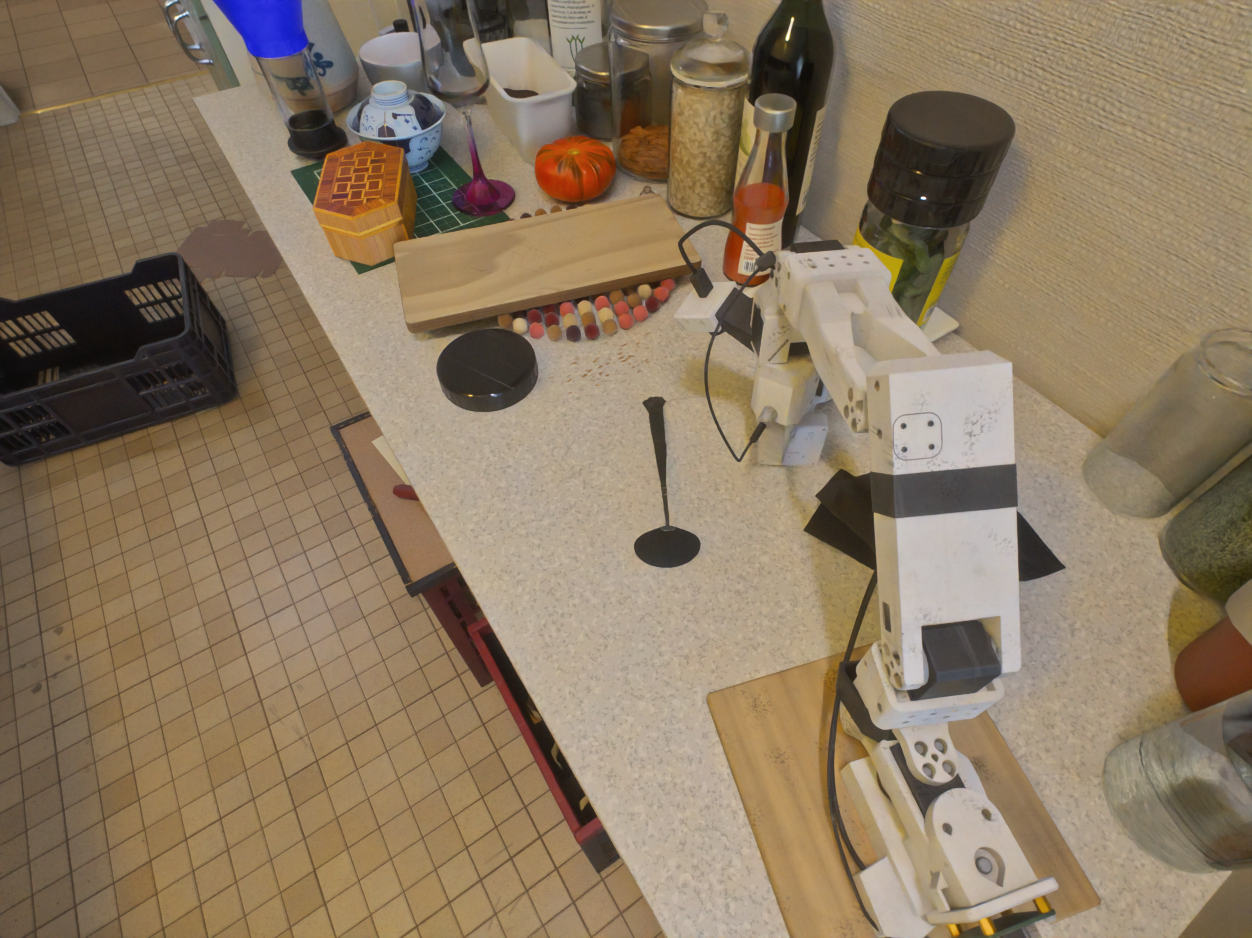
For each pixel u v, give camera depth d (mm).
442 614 926
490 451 535
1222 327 442
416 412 561
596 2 793
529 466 526
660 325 625
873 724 331
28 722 1151
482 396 545
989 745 386
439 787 1085
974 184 457
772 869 349
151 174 2220
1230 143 395
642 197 701
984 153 439
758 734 390
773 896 353
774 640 438
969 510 269
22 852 1034
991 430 267
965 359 266
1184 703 412
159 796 1079
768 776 376
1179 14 388
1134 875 358
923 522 269
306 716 1153
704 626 444
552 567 471
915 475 266
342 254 680
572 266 631
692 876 358
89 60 2752
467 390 547
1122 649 433
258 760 1111
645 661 430
